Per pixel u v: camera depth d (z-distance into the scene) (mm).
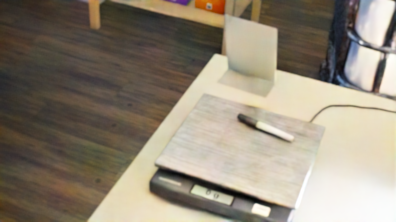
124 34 3385
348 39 2173
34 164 2389
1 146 2460
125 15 3587
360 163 1218
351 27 2120
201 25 3571
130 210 1042
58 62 3064
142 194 1079
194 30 3508
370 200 1126
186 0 3231
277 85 1439
